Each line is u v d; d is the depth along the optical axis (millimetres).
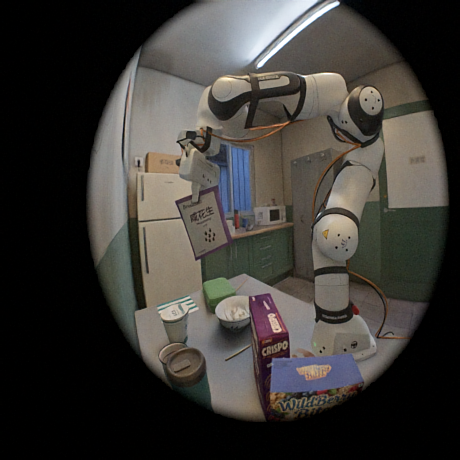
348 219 410
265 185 3184
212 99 391
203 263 1847
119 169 597
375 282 2241
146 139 1822
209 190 508
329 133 2731
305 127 3087
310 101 453
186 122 2172
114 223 399
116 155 469
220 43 1680
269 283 2552
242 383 398
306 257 2714
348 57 1929
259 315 351
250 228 2263
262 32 1596
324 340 465
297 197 2816
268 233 2496
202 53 1777
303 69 2171
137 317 653
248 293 897
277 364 242
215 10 1286
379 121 406
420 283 1665
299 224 2802
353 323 462
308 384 202
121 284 403
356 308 463
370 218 2295
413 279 1735
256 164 3041
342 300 460
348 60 1980
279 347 289
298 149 3229
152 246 1338
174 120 2058
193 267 1585
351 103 413
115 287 284
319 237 435
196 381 246
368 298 2008
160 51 1605
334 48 1805
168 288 1409
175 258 1470
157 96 1900
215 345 538
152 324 623
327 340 456
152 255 1334
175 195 1494
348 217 414
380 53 1779
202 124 473
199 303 807
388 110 1875
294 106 454
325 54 1905
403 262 1820
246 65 2051
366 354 432
